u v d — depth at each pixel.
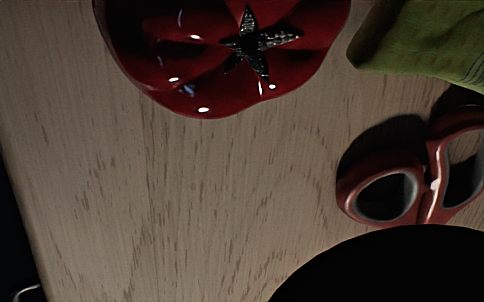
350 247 0.080
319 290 0.081
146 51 0.201
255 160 0.334
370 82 0.321
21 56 0.251
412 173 0.361
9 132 0.274
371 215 0.379
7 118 0.269
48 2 0.240
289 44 0.213
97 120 0.284
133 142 0.299
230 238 0.372
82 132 0.286
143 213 0.334
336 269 0.081
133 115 0.288
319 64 0.226
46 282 0.348
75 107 0.276
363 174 0.352
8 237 1.806
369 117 0.339
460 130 0.347
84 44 0.256
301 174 0.353
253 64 0.214
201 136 0.310
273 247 0.392
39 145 0.283
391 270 0.080
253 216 0.365
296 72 0.221
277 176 0.348
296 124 0.325
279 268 0.410
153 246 0.355
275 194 0.358
